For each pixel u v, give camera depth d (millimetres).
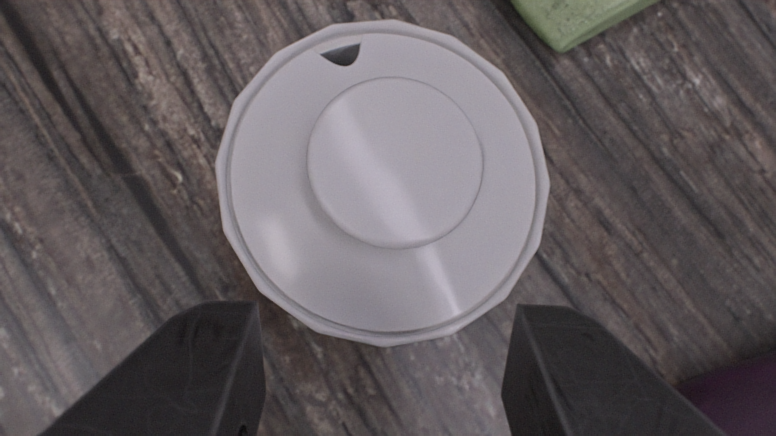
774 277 248
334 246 158
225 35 230
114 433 77
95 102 218
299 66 170
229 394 85
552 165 242
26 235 206
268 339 212
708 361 236
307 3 238
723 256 246
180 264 212
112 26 224
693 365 235
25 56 217
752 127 260
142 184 215
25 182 209
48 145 213
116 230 211
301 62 170
